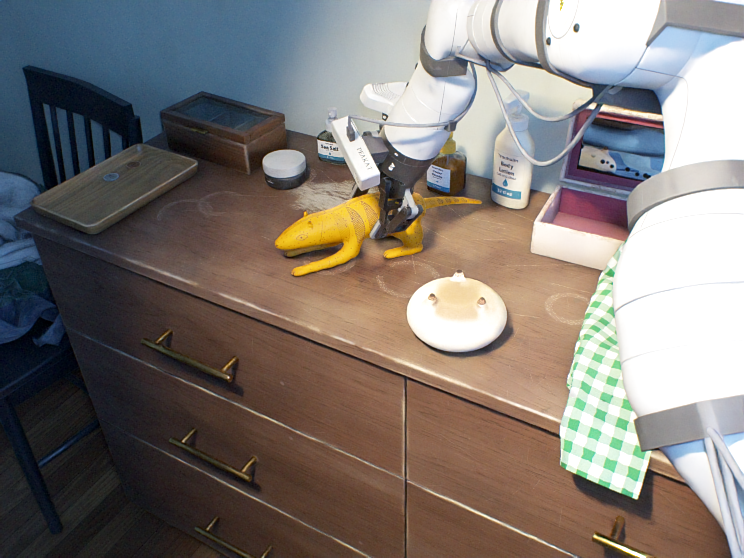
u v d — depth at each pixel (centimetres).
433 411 91.8
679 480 75.8
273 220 114.1
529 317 93.9
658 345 38.6
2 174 151.9
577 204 110.2
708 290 37.7
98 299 120.0
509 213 113.8
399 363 88.4
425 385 90.0
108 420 143.8
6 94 184.8
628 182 107.5
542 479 88.3
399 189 93.0
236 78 142.5
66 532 170.7
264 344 102.8
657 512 81.5
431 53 76.6
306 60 131.7
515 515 94.6
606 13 43.0
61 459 188.0
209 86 147.3
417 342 90.7
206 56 143.4
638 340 39.8
